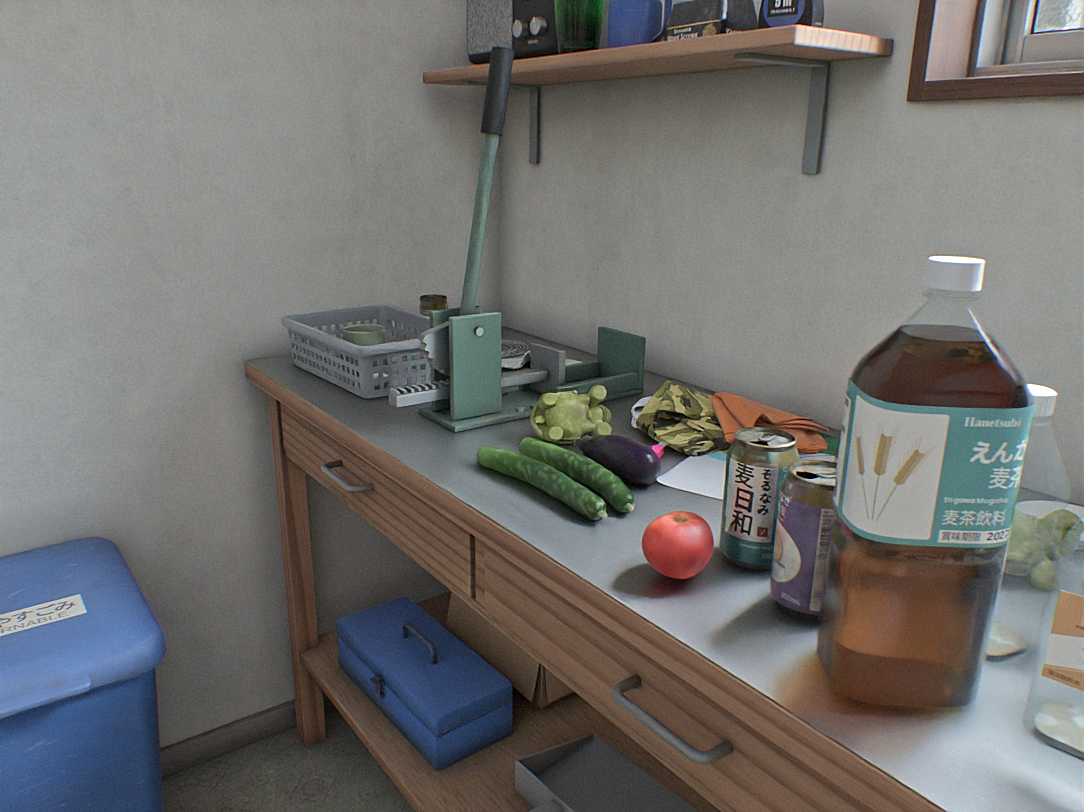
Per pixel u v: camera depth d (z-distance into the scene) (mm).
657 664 746
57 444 1372
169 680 1585
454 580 1044
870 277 1093
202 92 1371
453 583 1048
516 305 1767
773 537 759
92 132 1294
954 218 992
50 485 1381
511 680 1514
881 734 559
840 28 1070
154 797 1186
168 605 1548
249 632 1658
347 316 1526
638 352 1307
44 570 1271
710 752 673
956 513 534
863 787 540
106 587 1228
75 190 1299
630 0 1181
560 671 888
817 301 1165
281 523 1580
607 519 877
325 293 1579
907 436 523
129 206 1349
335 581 1746
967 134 964
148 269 1388
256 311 1511
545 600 880
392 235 1630
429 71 1535
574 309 1610
